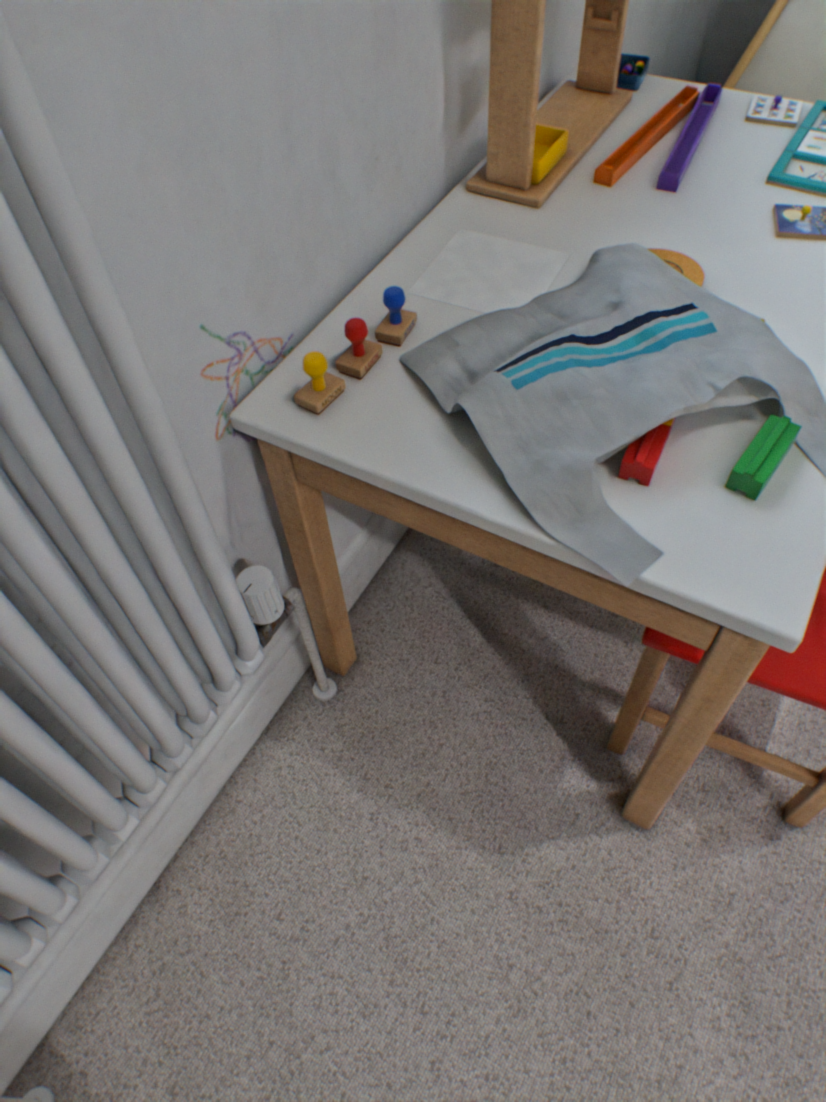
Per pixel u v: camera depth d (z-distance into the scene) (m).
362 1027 0.943
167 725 0.778
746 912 1.001
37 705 0.738
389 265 0.941
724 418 0.758
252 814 1.107
